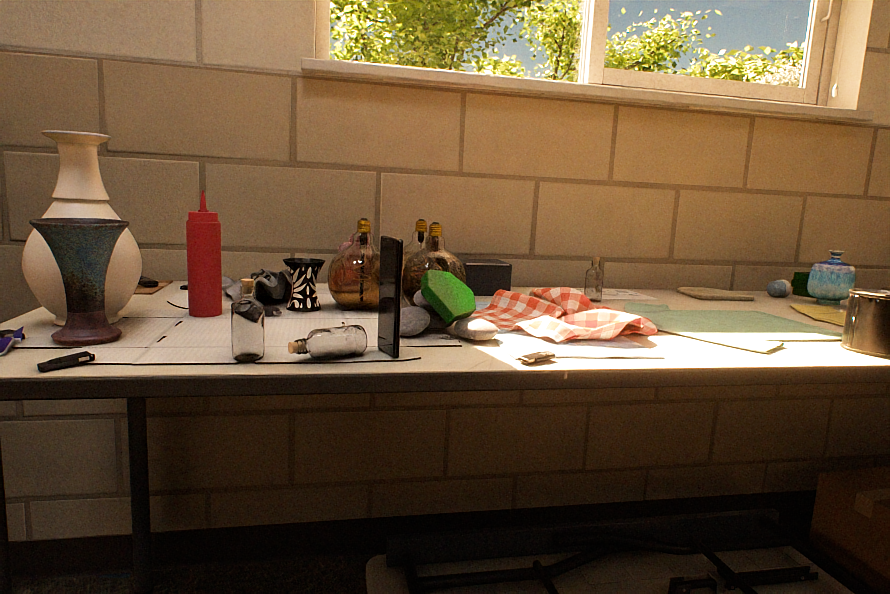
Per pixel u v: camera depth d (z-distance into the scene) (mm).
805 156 1684
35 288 845
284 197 1418
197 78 1335
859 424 1888
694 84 1694
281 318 1006
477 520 1665
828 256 1756
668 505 1788
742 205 1670
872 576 1543
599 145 1555
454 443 1614
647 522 1616
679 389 1730
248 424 1493
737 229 1680
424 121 1454
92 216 858
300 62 1373
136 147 1334
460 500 1648
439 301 915
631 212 1606
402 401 1564
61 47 1273
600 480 1728
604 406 1690
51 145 1300
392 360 783
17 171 1294
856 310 969
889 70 1692
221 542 1526
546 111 1511
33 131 1288
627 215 1605
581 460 1705
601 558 1565
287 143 1397
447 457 1619
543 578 1378
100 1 1273
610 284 1629
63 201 854
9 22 1246
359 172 1443
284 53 1363
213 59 1335
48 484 1419
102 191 882
